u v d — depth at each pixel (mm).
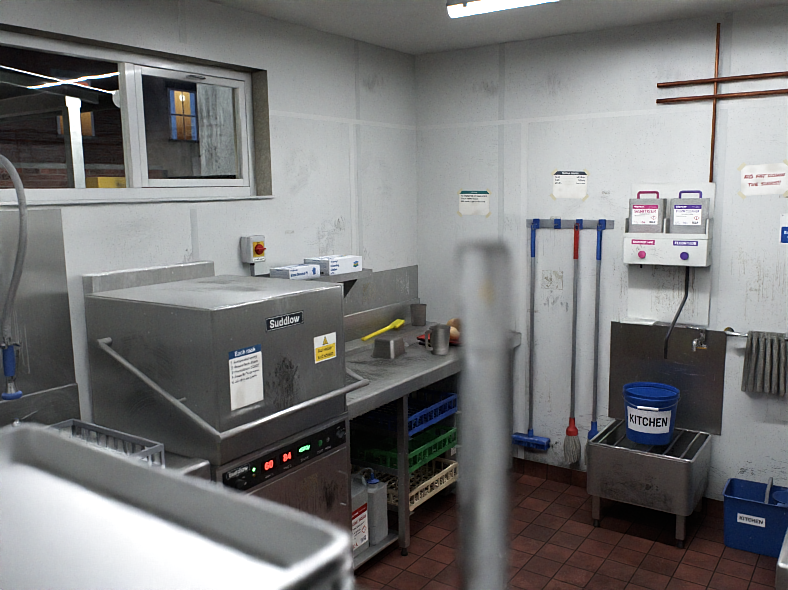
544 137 4125
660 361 3921
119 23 2808
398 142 4446
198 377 2372
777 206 3511
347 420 2946
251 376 2473
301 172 3735
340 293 2847
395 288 4525
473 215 4448
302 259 3791
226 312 2357
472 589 339
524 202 4246
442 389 4750
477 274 315
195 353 2364
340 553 356
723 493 3536
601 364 4117
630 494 3612
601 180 3975
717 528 3749
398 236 4521
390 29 3779
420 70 4521
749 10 3466
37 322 2614
